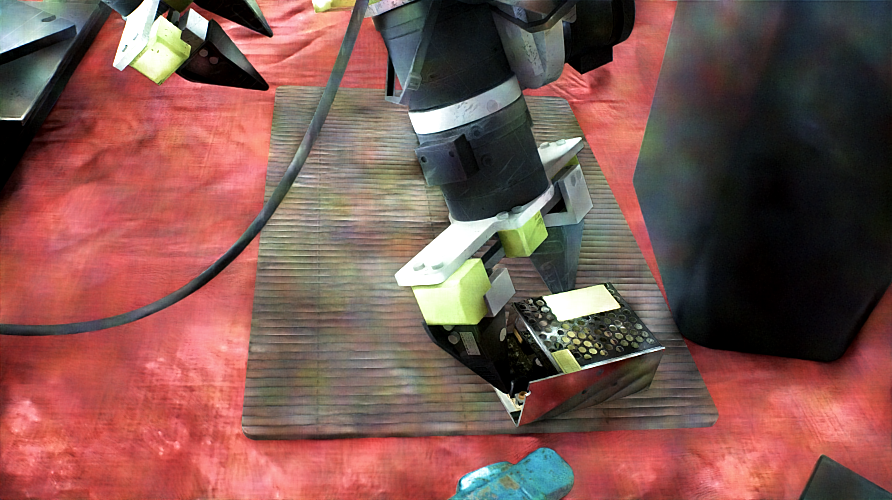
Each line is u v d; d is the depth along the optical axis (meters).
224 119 0.641
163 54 0.452
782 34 0.373
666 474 0.411
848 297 0.456
